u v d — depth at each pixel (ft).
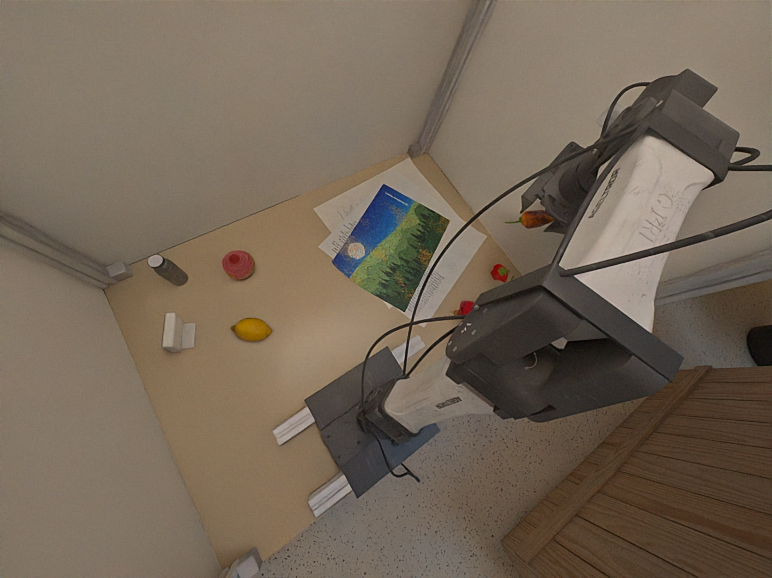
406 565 3.982
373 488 4.221
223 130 1.540
